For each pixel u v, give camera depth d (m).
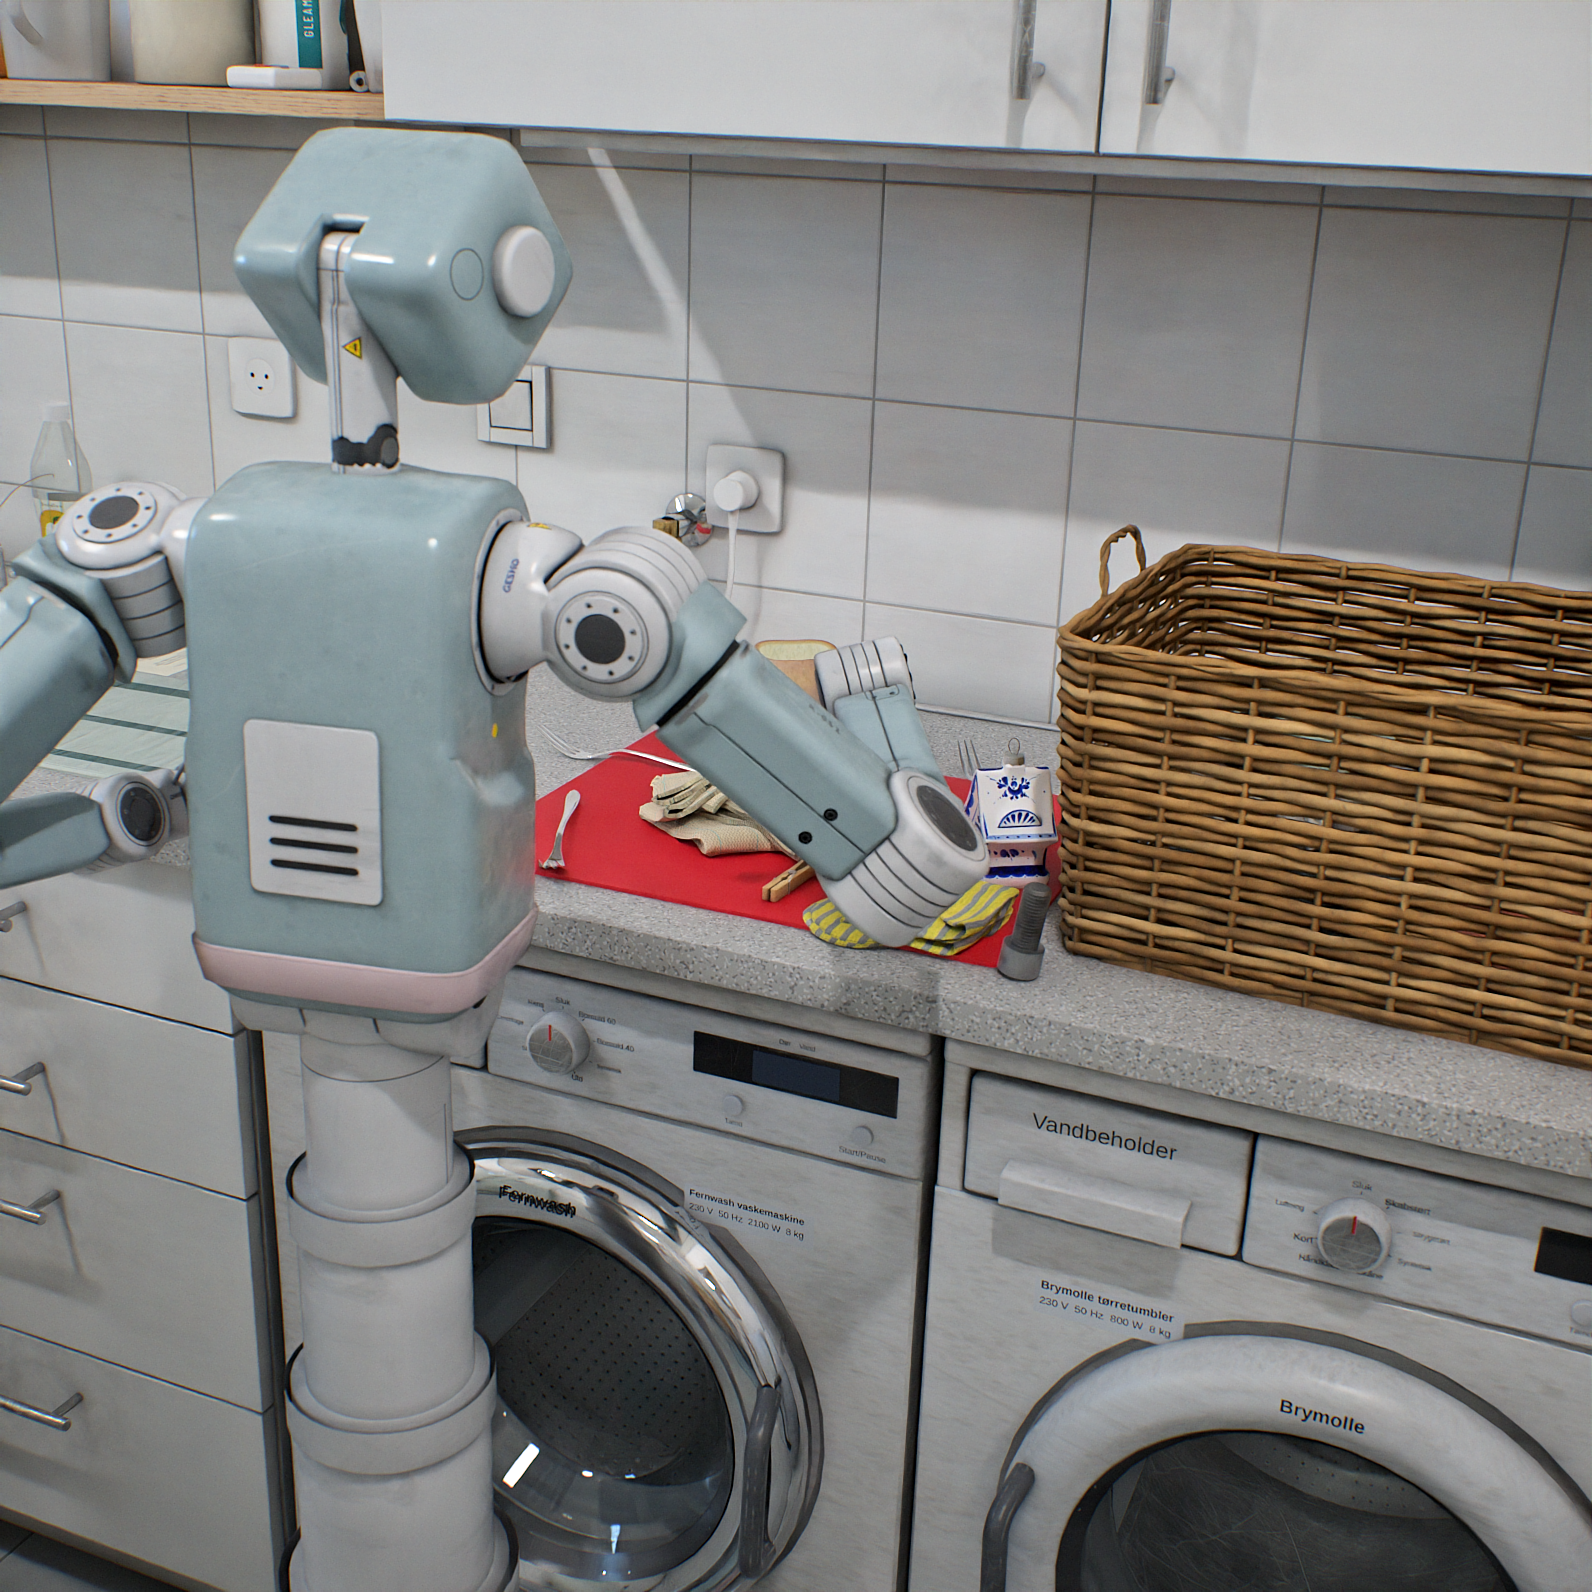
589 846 1.540
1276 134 1.314
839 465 1.891
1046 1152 1.362
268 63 1.885
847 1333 1.486
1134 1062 1.272
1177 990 1.336
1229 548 1.577
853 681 1.286
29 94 1.861
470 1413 1.244
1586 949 1.212
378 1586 1.256
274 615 1.042
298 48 1.869
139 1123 1.698
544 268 1.062
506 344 1.061
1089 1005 1.309
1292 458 1.719
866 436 1.871
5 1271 1.835
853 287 1.830
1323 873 1.273
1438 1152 1.248
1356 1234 1.264
